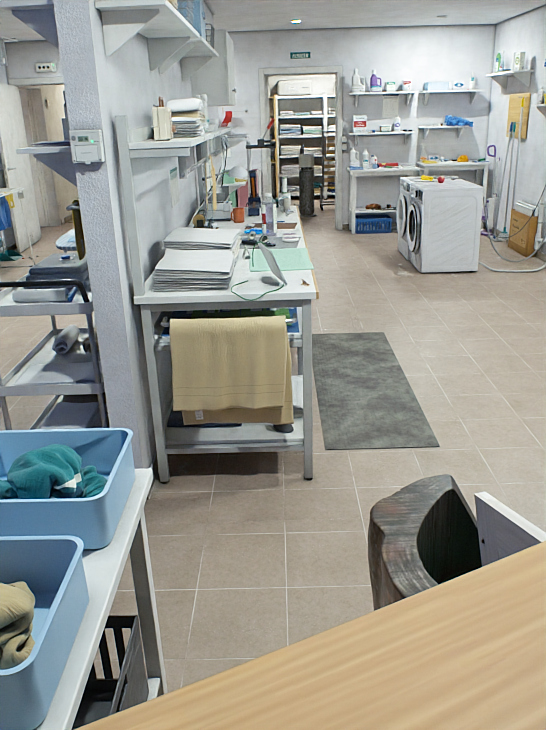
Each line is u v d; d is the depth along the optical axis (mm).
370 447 3235
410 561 1282
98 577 1186
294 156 11948
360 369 4203
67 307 2631
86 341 3153
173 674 1958
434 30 8173
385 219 8702
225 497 2864
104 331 2584
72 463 1352
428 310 5387
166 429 3062
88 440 1493
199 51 3928
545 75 6711
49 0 2174
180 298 2636
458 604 592
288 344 2656
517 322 5019
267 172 8960
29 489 1245
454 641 535
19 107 8520
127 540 1291
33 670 865
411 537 1354
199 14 3345
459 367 4195
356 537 2565
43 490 1255
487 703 454
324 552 2485
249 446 2918
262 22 7464
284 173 12112
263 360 2630
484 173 8454
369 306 5549
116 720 498
